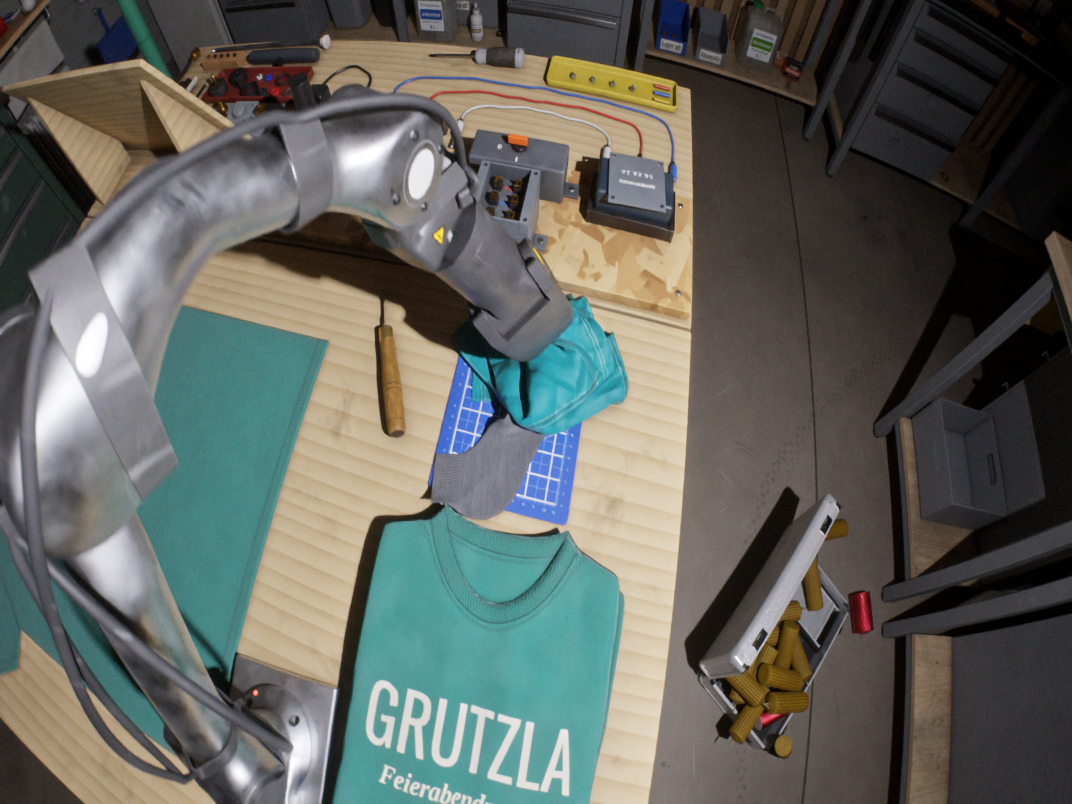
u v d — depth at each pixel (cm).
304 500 56.0
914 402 128.4
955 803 86.5
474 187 33.7
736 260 177.5
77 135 66.5
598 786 44.6
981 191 180.6
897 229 188.3
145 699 45.4
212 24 204.3
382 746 43.0
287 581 52.3
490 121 80.6
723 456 148.2
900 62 143.9
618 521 55.3
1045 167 154.2
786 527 127.7
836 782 109.3
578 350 56.5
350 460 58.0
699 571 135.0
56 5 145.1
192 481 56.0
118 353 13.5
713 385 157.5
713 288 172.3
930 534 119.4
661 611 51.4
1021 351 164.6
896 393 156.3
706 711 120.1
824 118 216.0
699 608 131.0
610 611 48.0
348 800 40.5
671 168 75.4
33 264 129.3
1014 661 81.5
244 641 49.4
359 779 41.5
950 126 152.8
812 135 204.0
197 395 60.7
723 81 222.2
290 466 57.6
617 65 189.7
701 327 165.9
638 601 51.9
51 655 45.9
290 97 83.2
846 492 142.7
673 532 54.7
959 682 99.1
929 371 160.0
